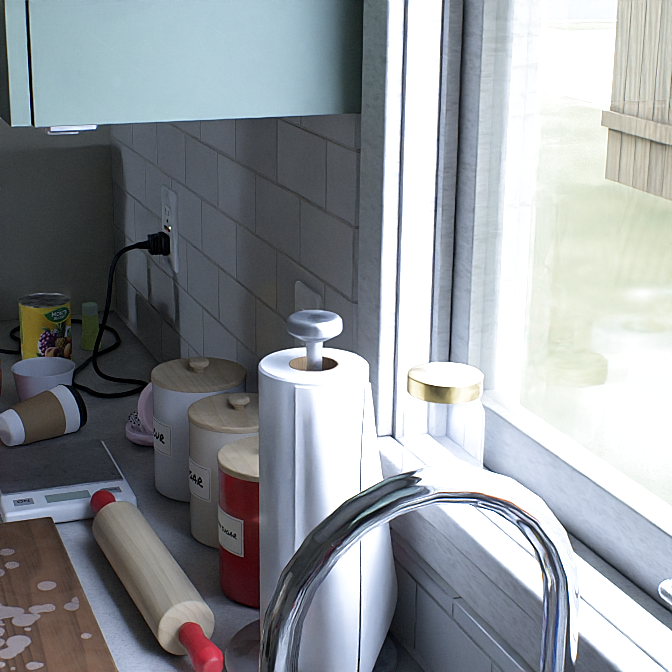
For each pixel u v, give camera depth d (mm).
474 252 1262
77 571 1477
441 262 1290
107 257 2380
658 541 1026
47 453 1721
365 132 1292
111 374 2085
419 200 1277
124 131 2223
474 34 1217
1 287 2327
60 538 1509
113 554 1437
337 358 1236
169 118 1262
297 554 807
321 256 1454
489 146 1238
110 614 1390
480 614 1175
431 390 1194
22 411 1790
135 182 2187
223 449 1422
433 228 1290
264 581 1260
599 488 1096
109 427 1877
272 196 1581
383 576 1259
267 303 1634
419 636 1309
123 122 1248
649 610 1018
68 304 2091
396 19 1224
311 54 1295
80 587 1401
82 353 2178
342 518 804
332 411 1182
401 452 1302
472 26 1219
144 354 2178
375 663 1283
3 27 1198
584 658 983
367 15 1261
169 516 1611
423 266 1297
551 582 874
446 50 1235
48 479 1645
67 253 2352
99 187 2341
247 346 1723
